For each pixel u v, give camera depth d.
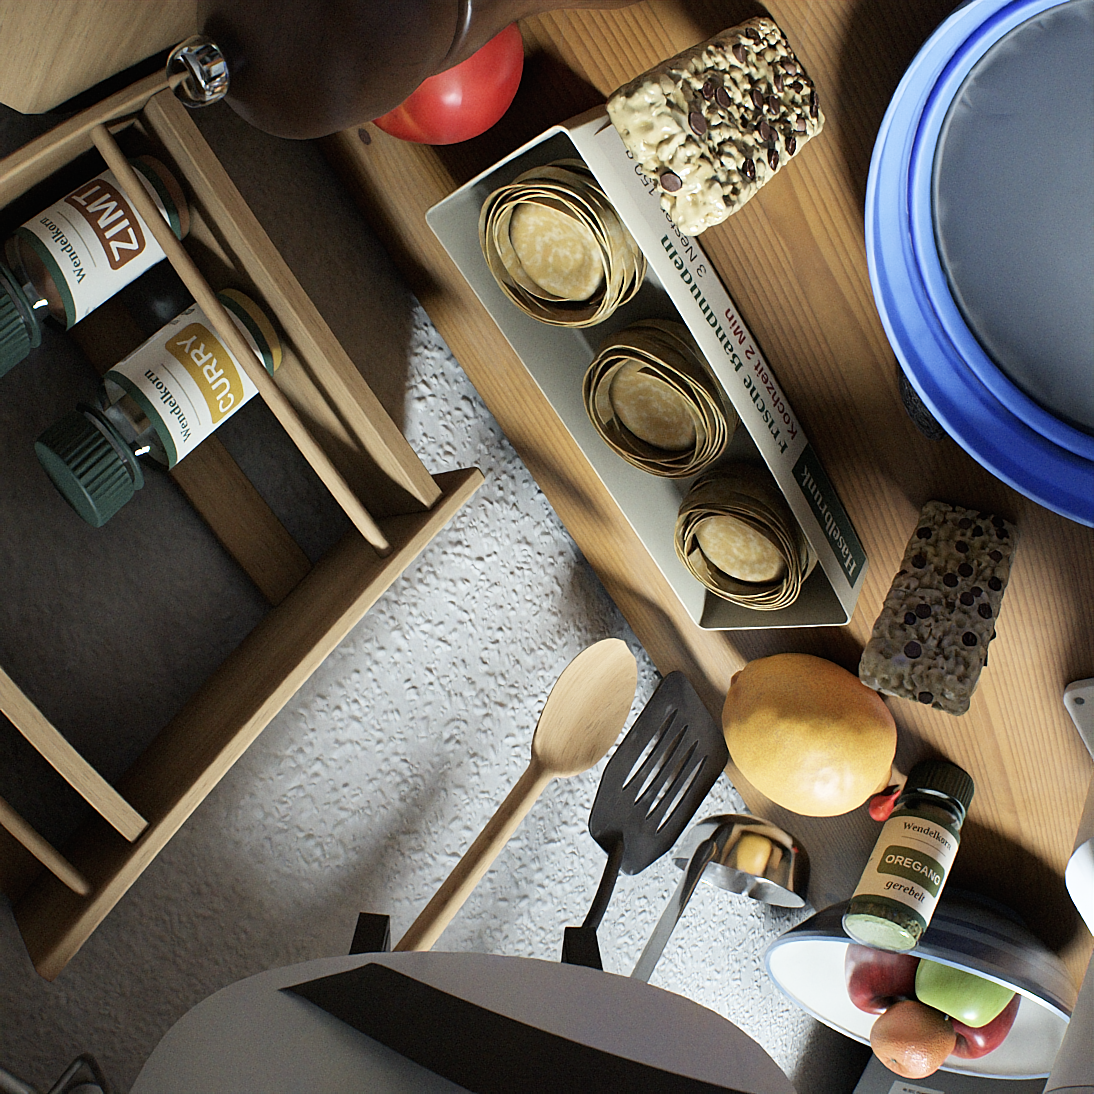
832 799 0.374
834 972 0.576
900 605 0.281
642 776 0.430
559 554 0.472
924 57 0.180
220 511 0.333
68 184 0.283
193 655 0.328
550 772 0.366
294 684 0.290
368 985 0.069
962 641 0.265
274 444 0.360
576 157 0.301
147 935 0.297
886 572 0.356
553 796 0.458
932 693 0.259
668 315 0.330
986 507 0.303
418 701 0.403
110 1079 0.271
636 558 0.450
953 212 0.234
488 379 0.419
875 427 0.311
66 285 0.250
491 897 0.424
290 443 0.365
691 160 0.188
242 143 0.350
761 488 0.338
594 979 0.077
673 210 0.199
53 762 0.228
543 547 0.464
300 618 0.323
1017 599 0.322
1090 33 0.170
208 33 0.140
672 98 0.185
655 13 0.245
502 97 0.261
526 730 0.448
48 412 0.289
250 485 0.343
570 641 0.474
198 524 0.333
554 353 0.355
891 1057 0.456
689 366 0.308
